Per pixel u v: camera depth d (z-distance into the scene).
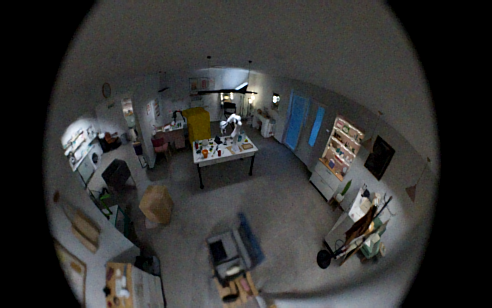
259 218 2.317
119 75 0.888
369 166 1.605
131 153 3.415
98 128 2.642
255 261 1.064
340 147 2.378
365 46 0.159
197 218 2.157
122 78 1.167
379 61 0.151
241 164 3.604
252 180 3.140
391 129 0.925
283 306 0.521
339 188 2.527
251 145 2.945
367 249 1.131
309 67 1.061
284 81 3.875
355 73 0.467
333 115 2.420
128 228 1.529
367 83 0.452
